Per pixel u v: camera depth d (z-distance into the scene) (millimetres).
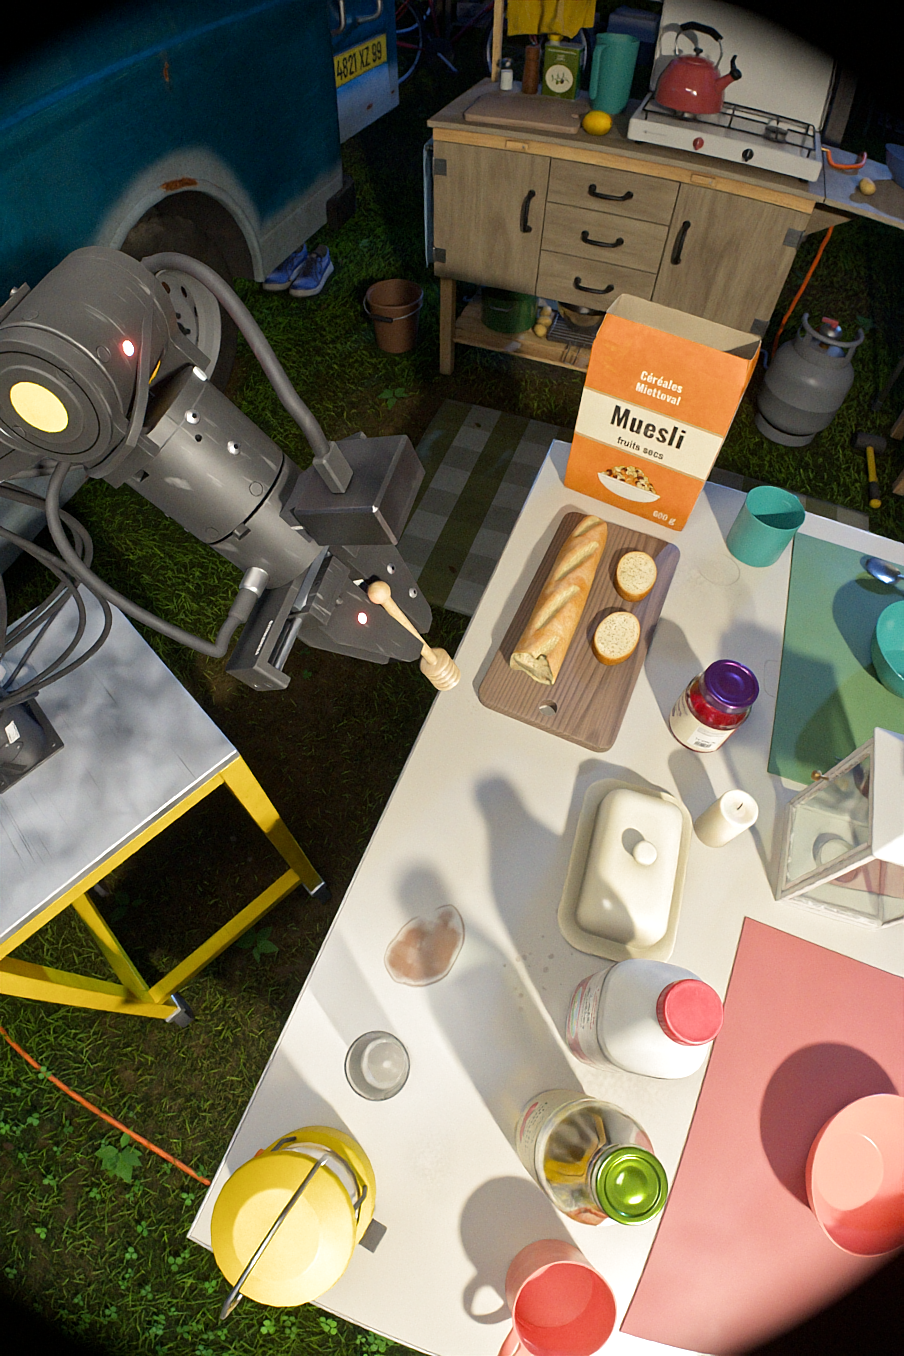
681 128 1355
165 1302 964
